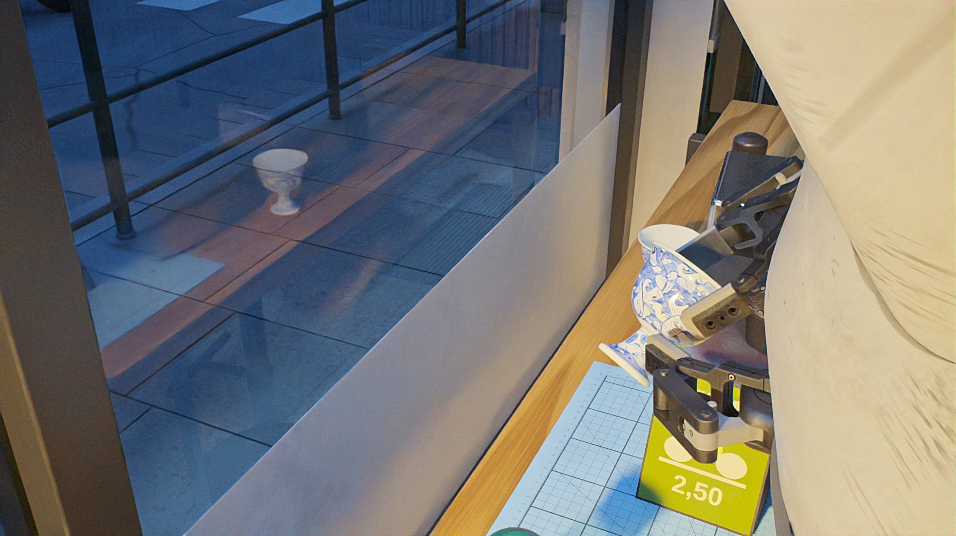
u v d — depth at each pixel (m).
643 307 0.580
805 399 0.173
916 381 0.146
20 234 0.528
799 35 0.123
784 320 0.175
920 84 0.110
